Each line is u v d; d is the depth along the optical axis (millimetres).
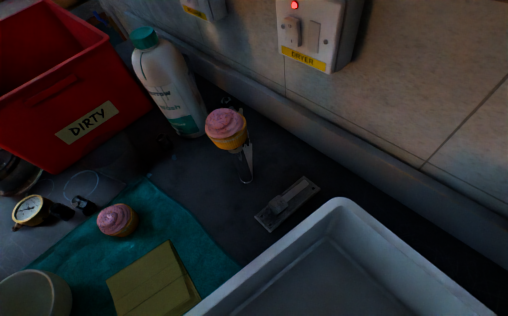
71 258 442
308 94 411
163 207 466
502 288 316
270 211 420
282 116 488
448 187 327
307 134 464
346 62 296
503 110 220
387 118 322
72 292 408
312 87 391
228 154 510
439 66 233
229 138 347
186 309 363
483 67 209
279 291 352
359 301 330
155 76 396
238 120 351
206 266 394
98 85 504
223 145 363
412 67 253
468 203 305
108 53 481
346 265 356
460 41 208
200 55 588
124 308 372
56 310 333
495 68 203
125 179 521
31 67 712
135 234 446
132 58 397
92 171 549
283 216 412
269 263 252
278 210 387
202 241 417
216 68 563
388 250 247
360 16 253
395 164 350
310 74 373
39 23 669
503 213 292
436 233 364
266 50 413
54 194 533
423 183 329
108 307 386
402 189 369
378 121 338
